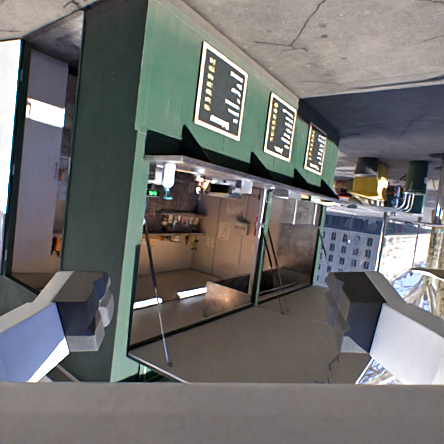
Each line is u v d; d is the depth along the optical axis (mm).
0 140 2772
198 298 4158
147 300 3645
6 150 2743
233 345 2157
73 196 2190
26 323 78
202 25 2069
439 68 2330
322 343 2303
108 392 51
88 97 2110
